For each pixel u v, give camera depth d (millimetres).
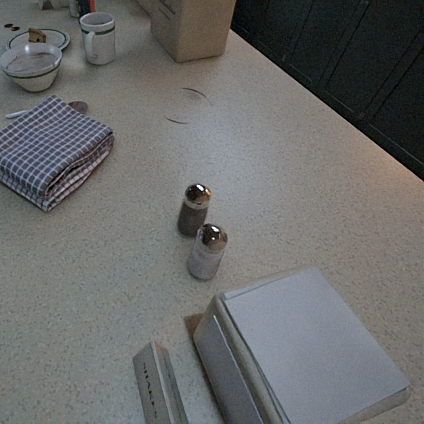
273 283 236
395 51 1466
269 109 610
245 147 538
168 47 773
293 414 182
